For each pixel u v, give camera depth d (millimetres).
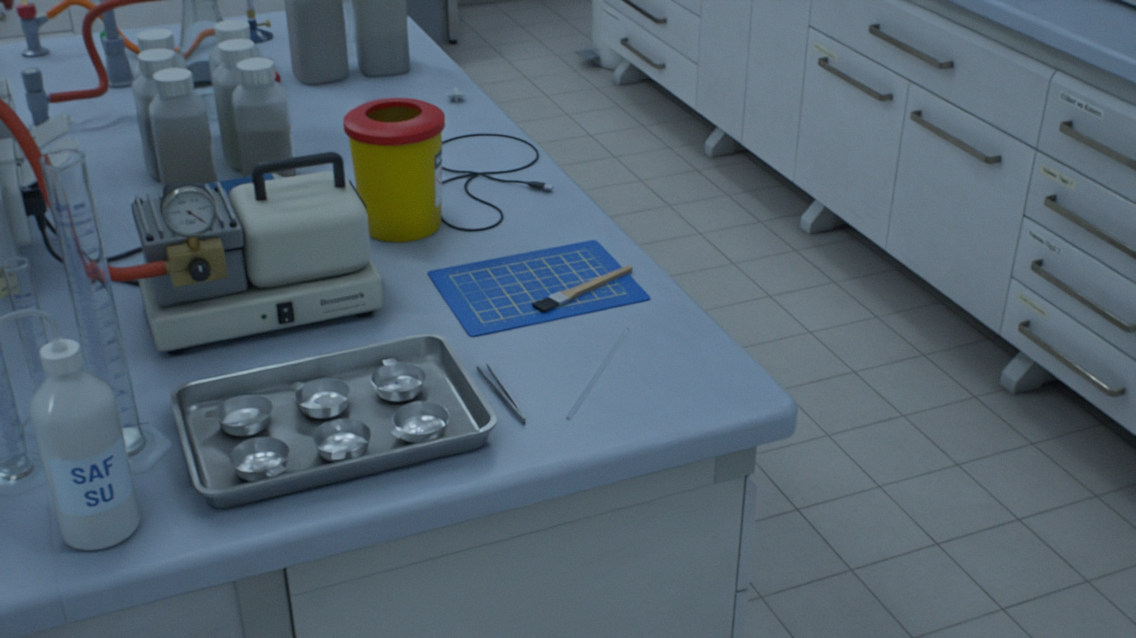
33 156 1348
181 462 1335
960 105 2926
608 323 1575
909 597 2447
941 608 2422
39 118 2090
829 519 2645
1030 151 2742
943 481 2753
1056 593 2456
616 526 1433
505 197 1883
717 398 1435
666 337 1547
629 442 1364
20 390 1450
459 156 2012
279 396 1438
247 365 1494
